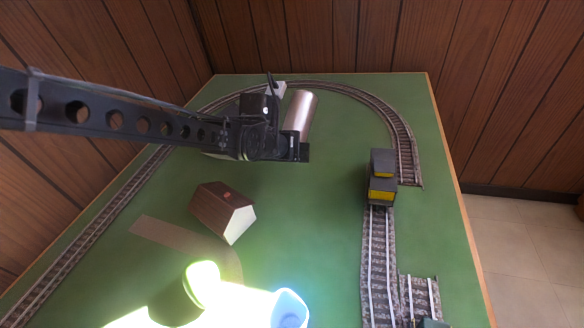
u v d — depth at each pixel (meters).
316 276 0.523
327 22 1.055
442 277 0.491
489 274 1.174
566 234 1.259
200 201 0.603
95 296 0.553
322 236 0.587
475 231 1.329
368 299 0.474
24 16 0.601
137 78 0.913
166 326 0.492
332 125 0.887
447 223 0.570
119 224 0.690
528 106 1.087
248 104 0.454
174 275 0.565
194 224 0.658
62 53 0.682
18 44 0.595
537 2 0.853
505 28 0.922
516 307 1.070
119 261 0.608
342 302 0.482
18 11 0.590
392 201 0.579
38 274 0.611
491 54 0.989
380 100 0.942
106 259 0.616
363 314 0.459
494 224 1.343
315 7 1.028
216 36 1.218
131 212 0.716
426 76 1.046
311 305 0.486
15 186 0.611
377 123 0.863
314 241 0.580
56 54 0.669
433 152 0.732
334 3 1.001
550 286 1.109
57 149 0.690
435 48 1.023
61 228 0.715
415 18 0.969
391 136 0.798
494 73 1.032
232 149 0.376
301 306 0.413
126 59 0.865
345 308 0.474
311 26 1.081
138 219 0.694
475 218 1.381
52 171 0.683
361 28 1.039
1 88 0.136
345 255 0.547
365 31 1.043
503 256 1.223
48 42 0.650
